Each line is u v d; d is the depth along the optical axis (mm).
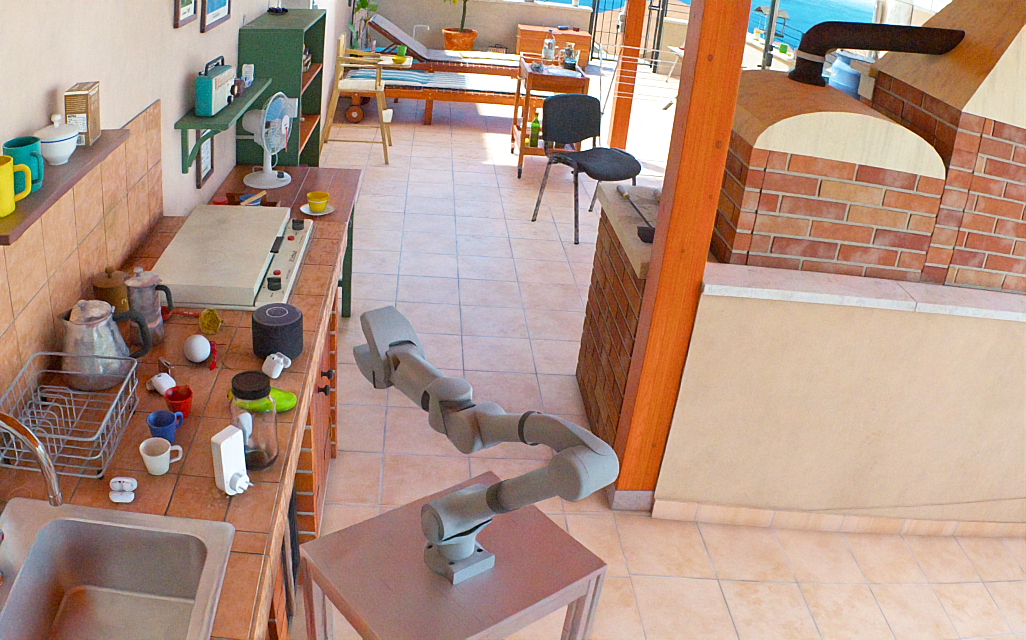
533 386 3704
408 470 3092
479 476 1666
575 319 4315
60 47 1642
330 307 2334
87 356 1639
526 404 3571
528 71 5924
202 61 2949
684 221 2504
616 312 3123
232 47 3408
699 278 2597
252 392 1483
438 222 5318
